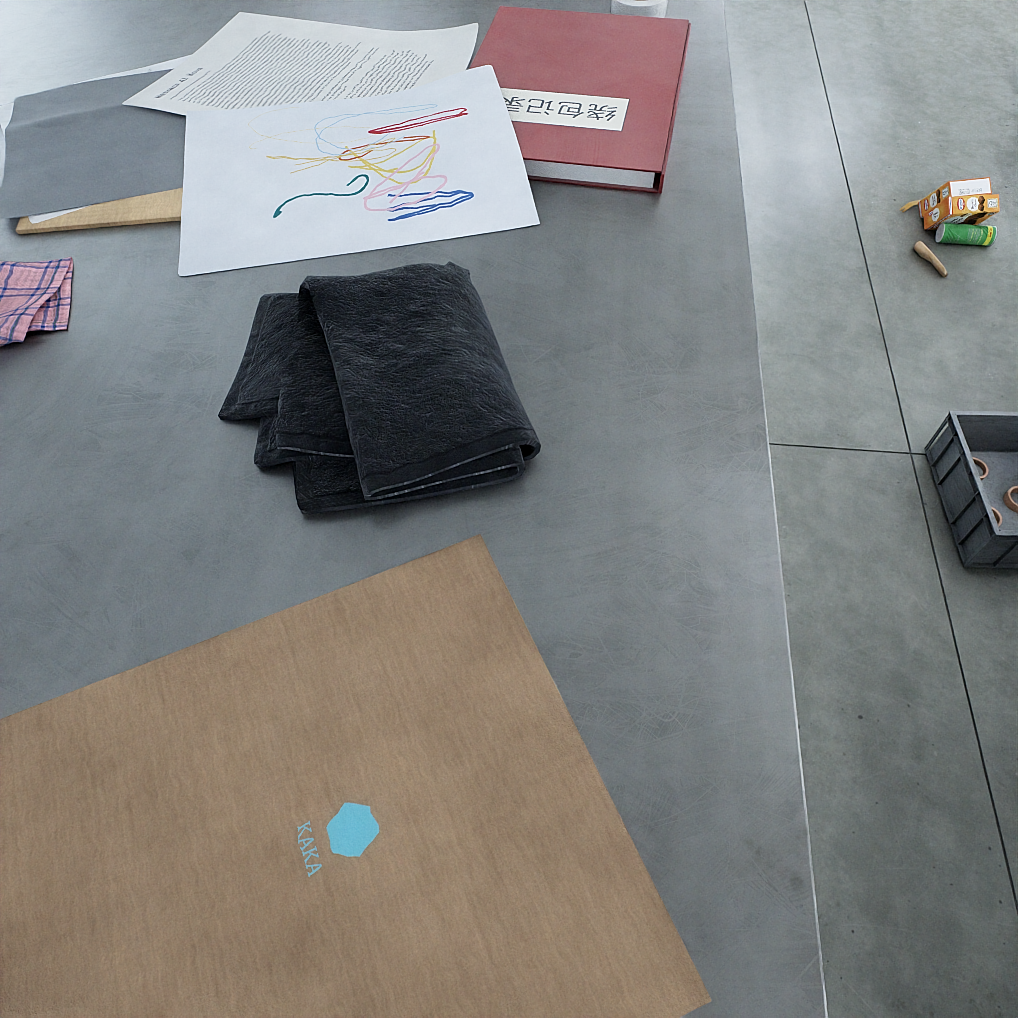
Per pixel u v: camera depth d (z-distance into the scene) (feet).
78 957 1.032
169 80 2.344
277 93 2.265
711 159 2.064
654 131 2.032
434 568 1.358
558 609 1.313
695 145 2.104
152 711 1.224
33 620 1.327
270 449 1.495
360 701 1.225
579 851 1.091
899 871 5.136
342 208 1.959
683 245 1.860
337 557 1.384
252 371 1.617
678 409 1.563
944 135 10.083
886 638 6.087
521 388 1.607
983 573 6.394
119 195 2.006
